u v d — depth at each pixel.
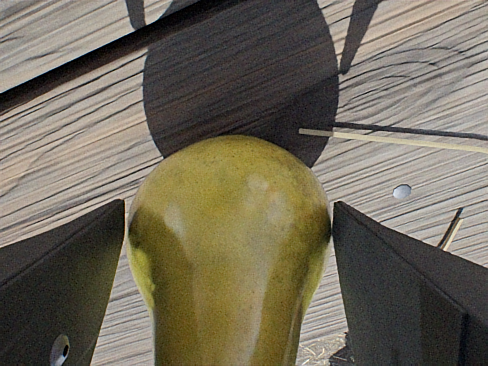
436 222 0.188
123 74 0.131
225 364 0.087
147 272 0.107
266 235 0.105
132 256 0.113
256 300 0.097
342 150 0.158
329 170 0.163
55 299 0.077
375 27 0.129
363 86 0.141
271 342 0.093
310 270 0.114
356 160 0.161
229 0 0.125
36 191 0.157
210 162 0.113
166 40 0.126
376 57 0.135
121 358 0.236
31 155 0.147
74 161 0.150
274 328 0.096
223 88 0.137
